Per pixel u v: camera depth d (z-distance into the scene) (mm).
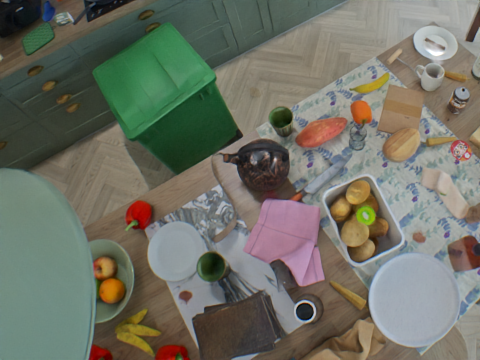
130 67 1480
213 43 2240
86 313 207
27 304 174
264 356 722
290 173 1093
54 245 224
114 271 806
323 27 2776
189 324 762
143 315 753
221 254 907
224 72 2463
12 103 1479
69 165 1901
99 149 2000
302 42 2667
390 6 2950
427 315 791
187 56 1539
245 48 2558
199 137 1711
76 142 2012
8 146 1596
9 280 174
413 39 1498
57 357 169
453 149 1150
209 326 657
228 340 639
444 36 1497
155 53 1533
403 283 854
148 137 1385
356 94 1306
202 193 1034
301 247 901
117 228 929
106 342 695
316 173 1095
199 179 1065
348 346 705
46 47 1438
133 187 1850
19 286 177
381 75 1367
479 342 1328
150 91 1410
